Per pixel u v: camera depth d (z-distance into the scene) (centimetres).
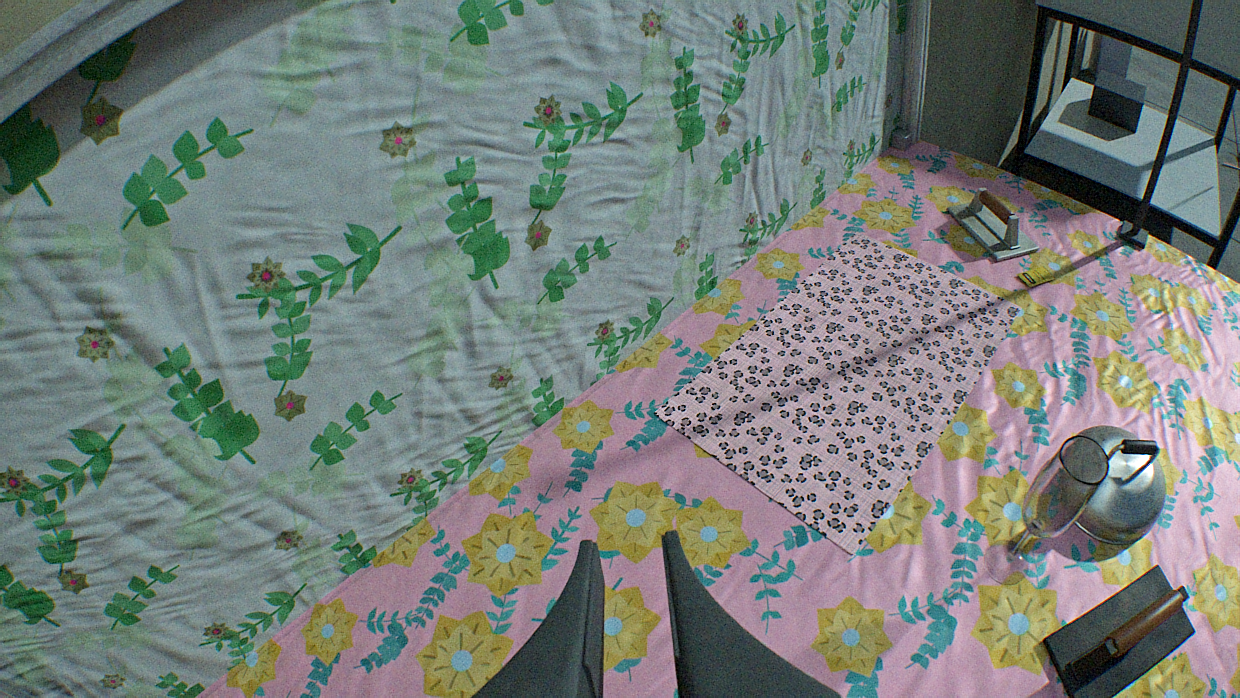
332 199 48.6
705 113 76.7
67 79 27.8
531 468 78.3
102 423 40.2
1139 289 80.2
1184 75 63.9
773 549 64.6
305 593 65.6
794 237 103.7
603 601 15.2
